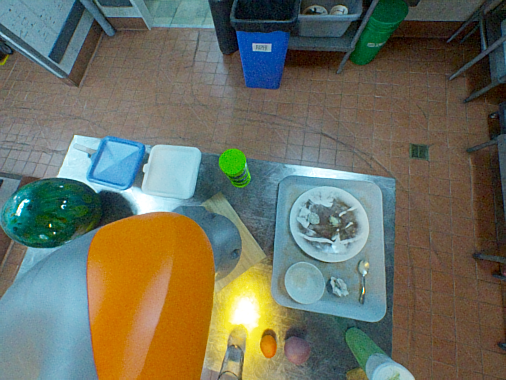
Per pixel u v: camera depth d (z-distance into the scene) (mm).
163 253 154
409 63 1606
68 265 141
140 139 1764
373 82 1604
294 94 1673
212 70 1845
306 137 1565
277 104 1669
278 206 557
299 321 499
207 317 165
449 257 1246
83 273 134
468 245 1248
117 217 633
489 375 1090
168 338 122
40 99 2042
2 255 1622
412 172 1398
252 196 592
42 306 124
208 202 588
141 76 1942
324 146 1527
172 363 119
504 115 1285
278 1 1168
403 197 1366
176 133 1728
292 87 1691
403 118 1500
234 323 516
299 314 502
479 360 1109
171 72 1903
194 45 1949
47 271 141
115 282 129
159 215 195
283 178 573
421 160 1409
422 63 1589
